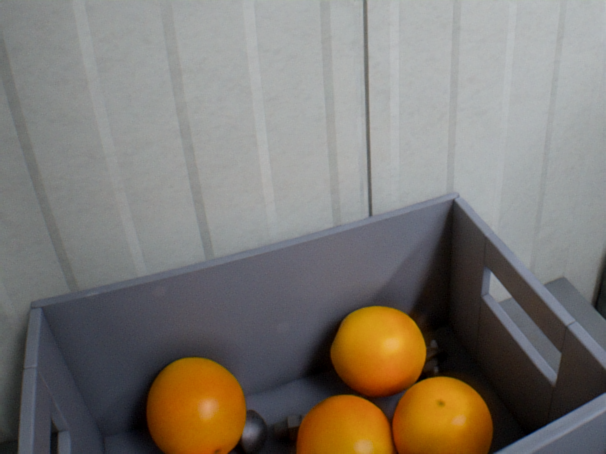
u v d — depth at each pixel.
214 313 0.357
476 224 0.401
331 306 0.405
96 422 0.337
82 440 0.294
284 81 0.353
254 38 0.335
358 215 0.415
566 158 0.498
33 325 0.281
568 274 0.562
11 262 0.305
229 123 0.345
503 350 0.391
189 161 0.341
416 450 0.312
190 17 0.314
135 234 0.339
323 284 0.394
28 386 0.244
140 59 0.308
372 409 0.339
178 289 0.338
